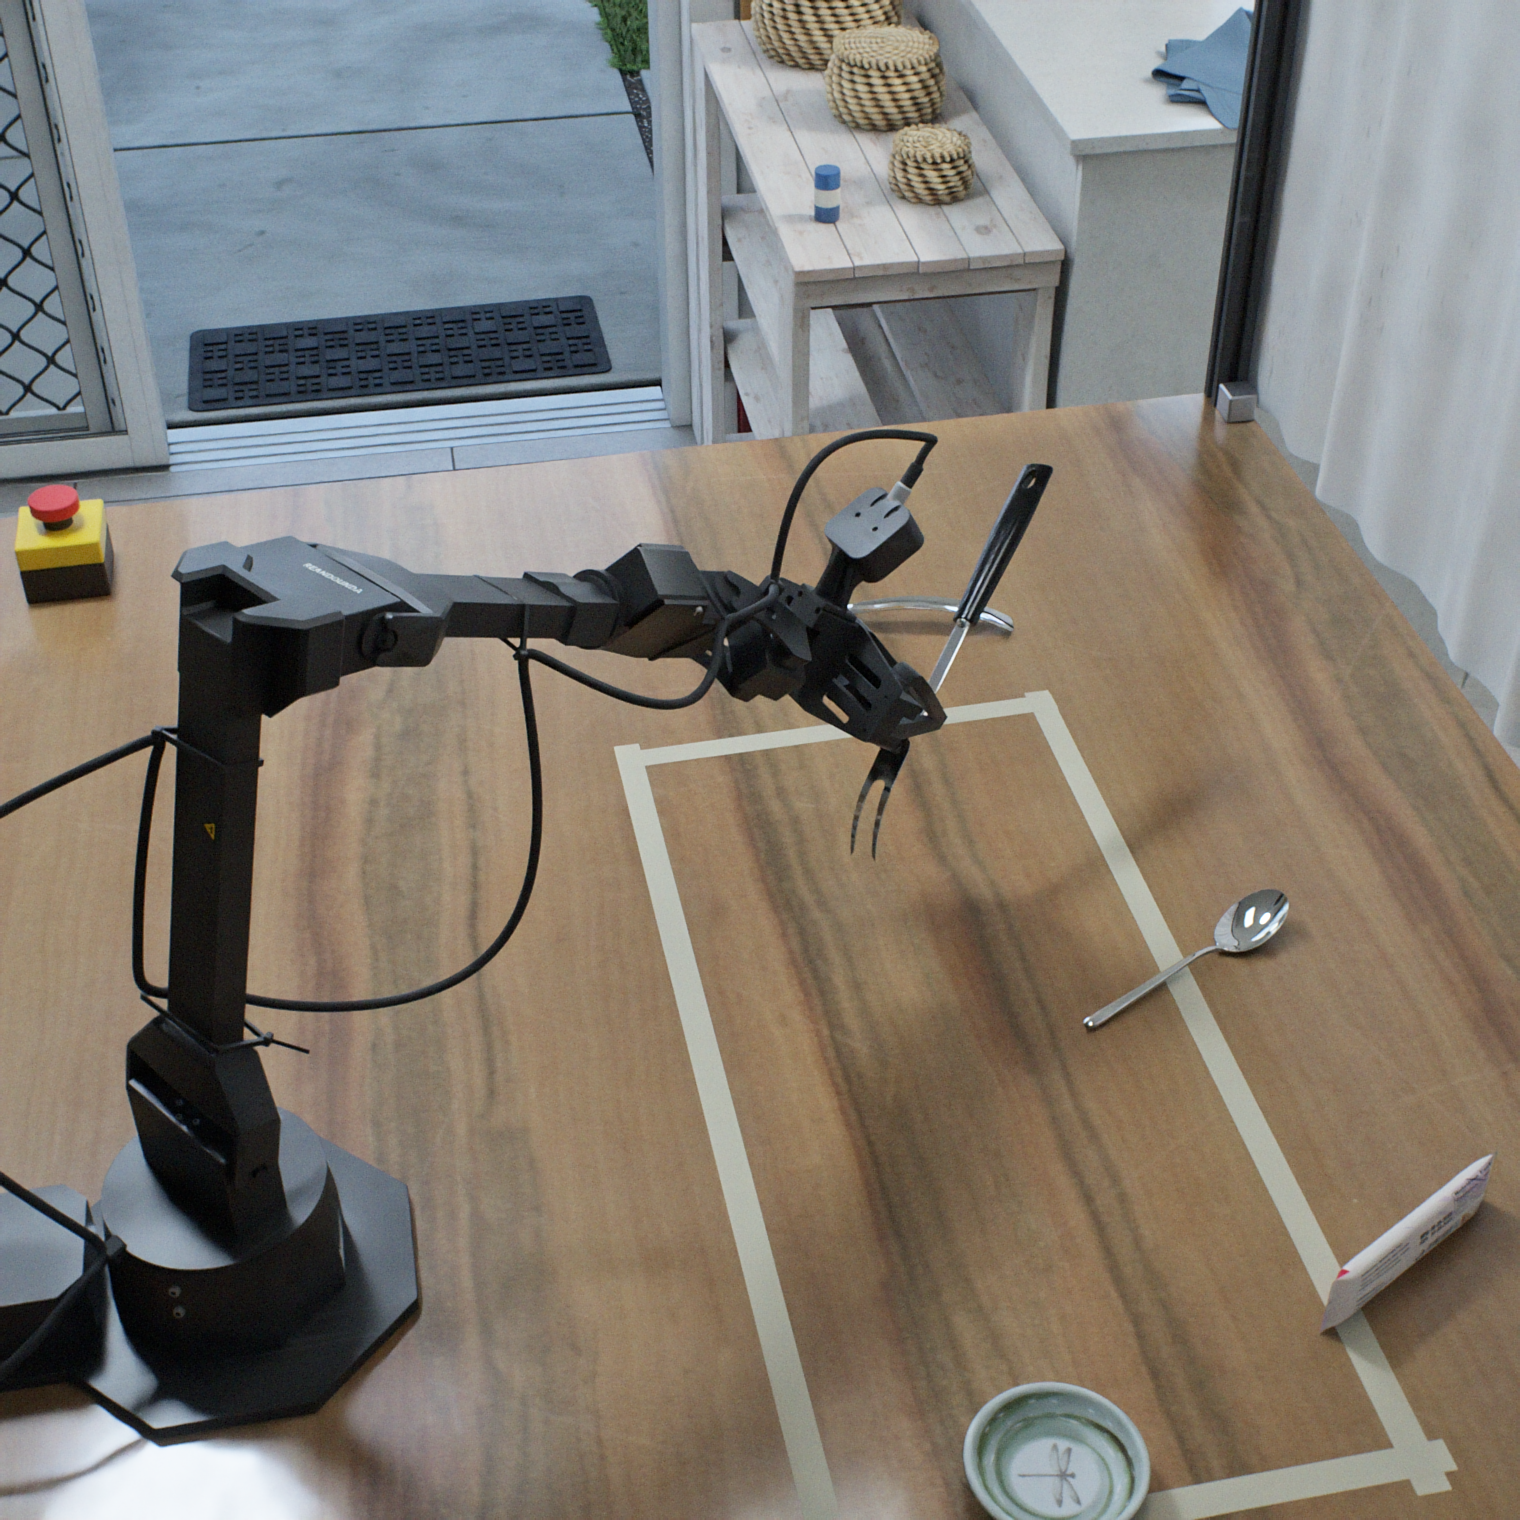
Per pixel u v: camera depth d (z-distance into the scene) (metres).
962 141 2.585
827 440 2.039
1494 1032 1.430
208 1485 1.173
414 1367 1.232
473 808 1.620
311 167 4.551
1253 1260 1.285
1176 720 1.696
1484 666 1.724
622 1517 1.156
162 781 1.648
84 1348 1.232
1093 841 1.584
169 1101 1.201
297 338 3.933
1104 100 2.481
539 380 3.821
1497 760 1.654
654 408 3.730
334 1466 1.182
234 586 1.073
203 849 1.111
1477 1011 1.445
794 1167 1.345
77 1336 1.232
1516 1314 1.253
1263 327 2.038
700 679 1.744
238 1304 1.203
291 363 3.870
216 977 1.135
